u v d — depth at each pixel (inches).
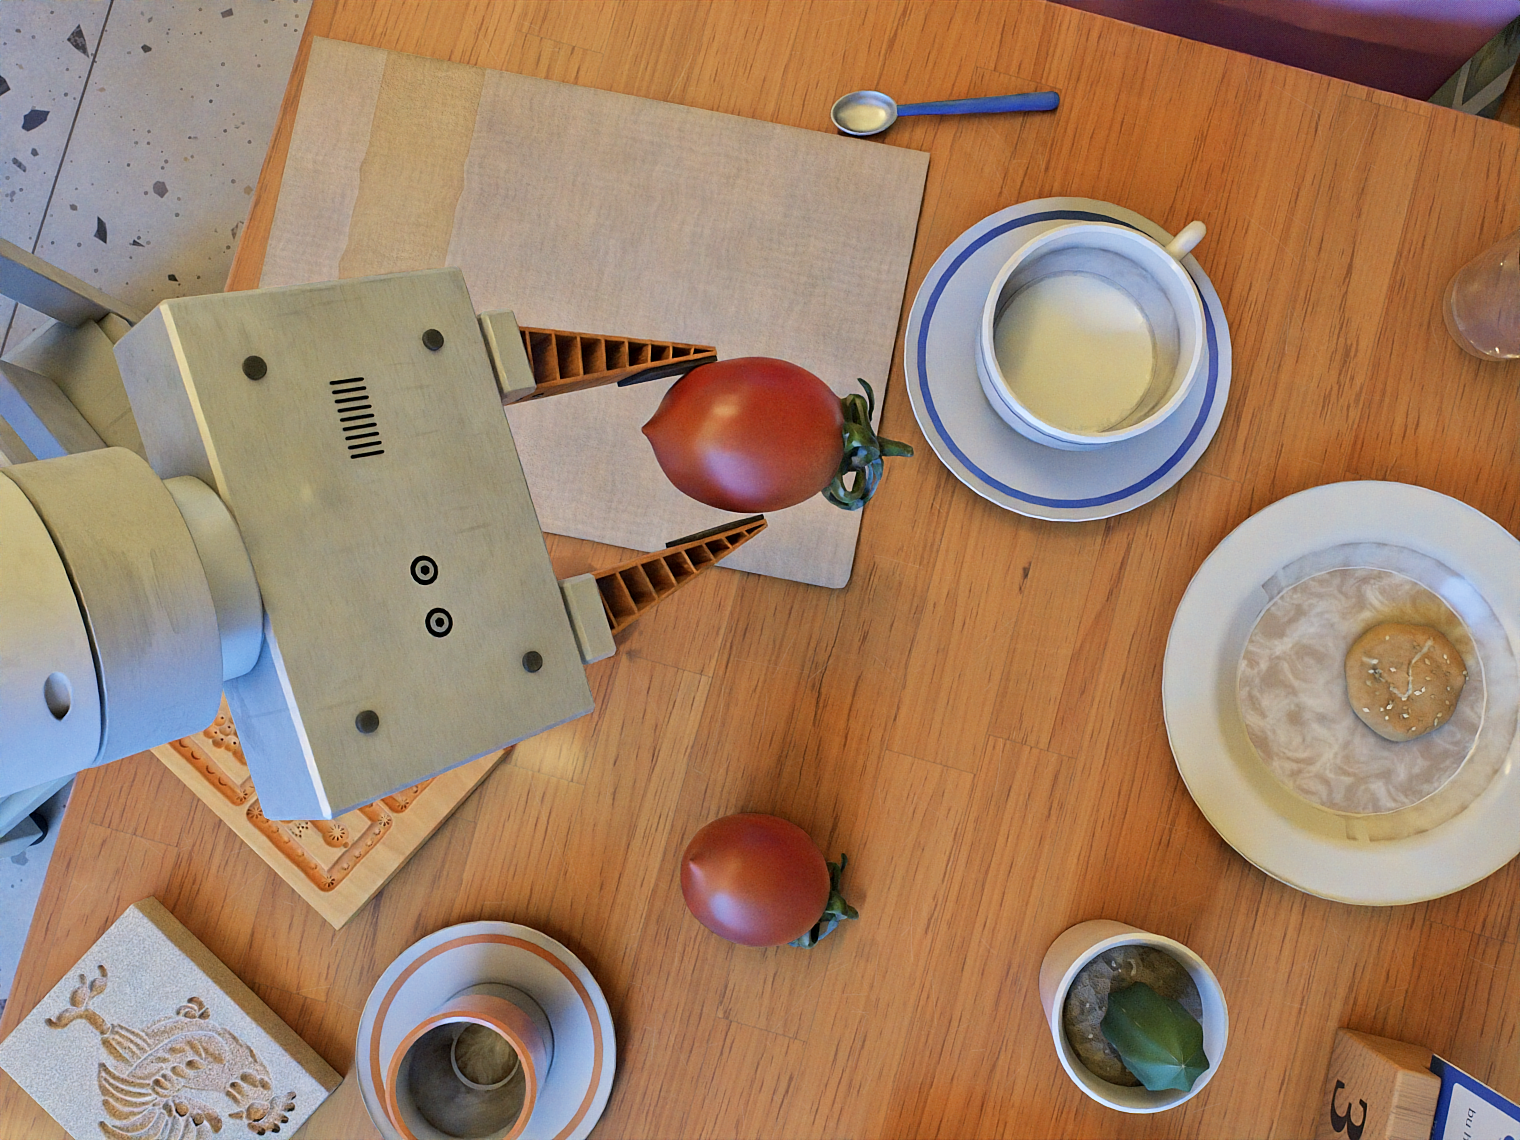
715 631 24.26
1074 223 22.02
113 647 11.79
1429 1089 21.31
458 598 14.73
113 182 54.84
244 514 13.30
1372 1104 21.92
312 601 13.63
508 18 25.00
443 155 24.67
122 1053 23.15
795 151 24.64
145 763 24.16
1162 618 24.24
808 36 24.95
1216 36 28.84
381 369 14.52
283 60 55.12
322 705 13.54
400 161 24.67
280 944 23.95
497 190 24.62
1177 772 24.07
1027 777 24.07
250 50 55.16
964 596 24.28
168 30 55.23
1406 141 24.77
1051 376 23.48
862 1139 23.69
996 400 22.52
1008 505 23.71
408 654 14.24
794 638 24.25
